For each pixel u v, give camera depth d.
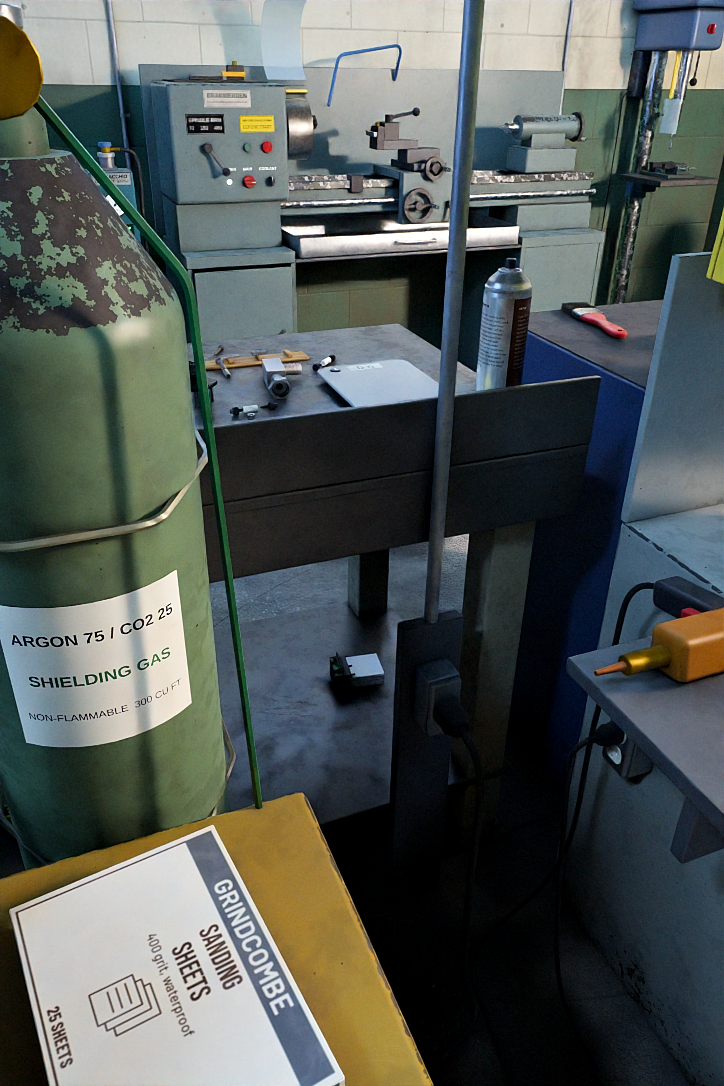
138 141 3.187
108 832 0.792
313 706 1.673
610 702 0.829
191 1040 0.564
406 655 1.221
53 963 0.611
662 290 4.452
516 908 1.404
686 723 0.802
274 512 1.051
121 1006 0.584
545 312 1.668
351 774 1.514
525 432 1.141
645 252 4.297
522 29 3.531
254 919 0.644
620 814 1.291
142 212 2.786
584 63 3.702
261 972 0.607
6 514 0.617
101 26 2.974
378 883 1.546
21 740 0.741
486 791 1.550
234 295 2.979
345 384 1.348
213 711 0.843
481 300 3.705
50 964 0.610
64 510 0.622
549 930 1.468
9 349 0.558
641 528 1.142
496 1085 1.245
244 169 2.884
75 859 0.750
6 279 0.558
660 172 3.755
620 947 1.360
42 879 0.731
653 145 4.023
